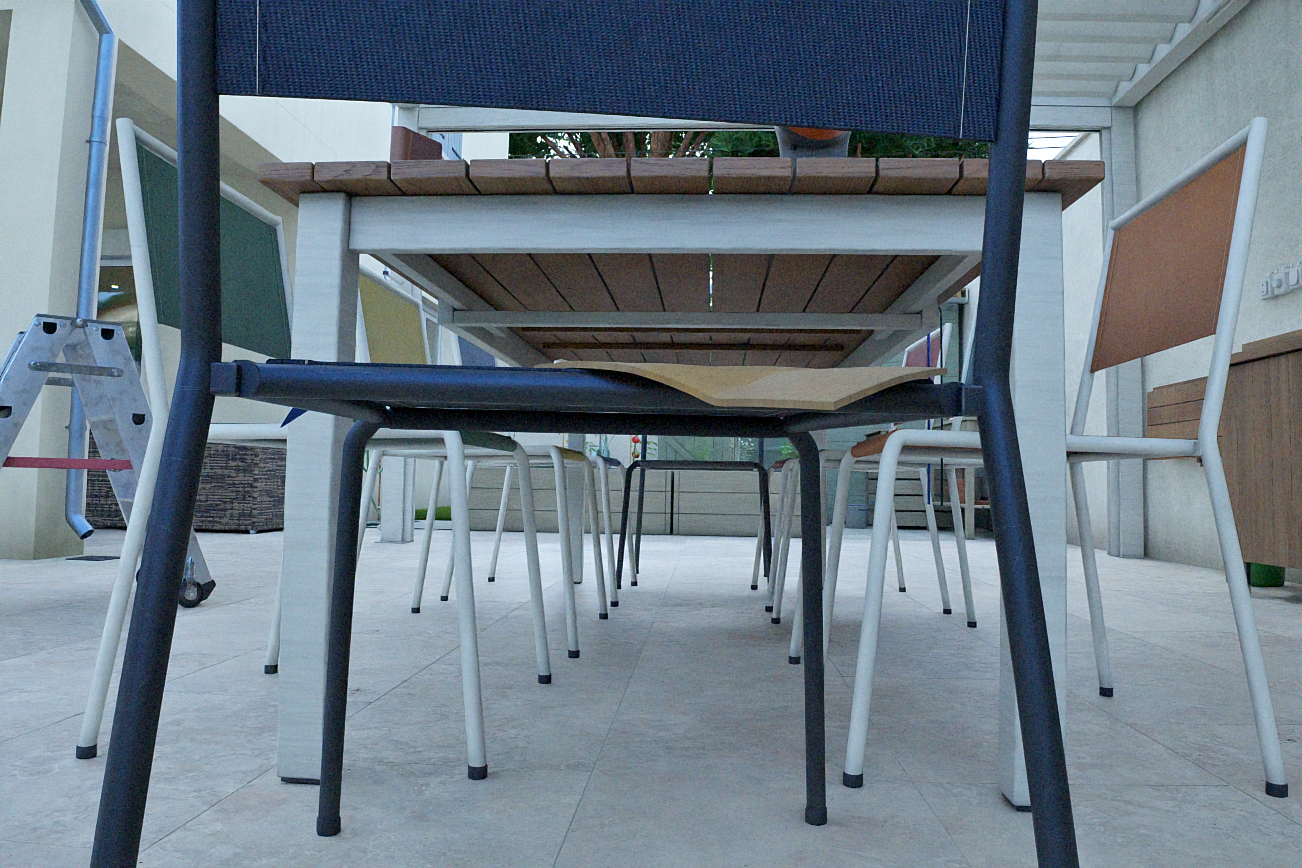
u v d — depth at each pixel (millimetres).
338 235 1075
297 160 5694
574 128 5016
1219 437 3822
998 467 519
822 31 496
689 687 1596
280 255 1637
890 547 5228
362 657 1793
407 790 1034
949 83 507
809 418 813
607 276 1523
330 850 858
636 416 897
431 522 2389
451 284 1505
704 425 901
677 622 2333
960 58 506
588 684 1605
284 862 826
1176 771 1129
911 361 3001
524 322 1607
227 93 466
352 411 725
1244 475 3013
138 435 2341
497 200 1084
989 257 523
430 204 1089
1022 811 993
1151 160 4644
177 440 464
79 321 2249
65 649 1766
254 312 1493
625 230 1072
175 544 455
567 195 1079
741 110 496
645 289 1622
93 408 2601
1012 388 1024
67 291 3627
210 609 2357
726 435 909
